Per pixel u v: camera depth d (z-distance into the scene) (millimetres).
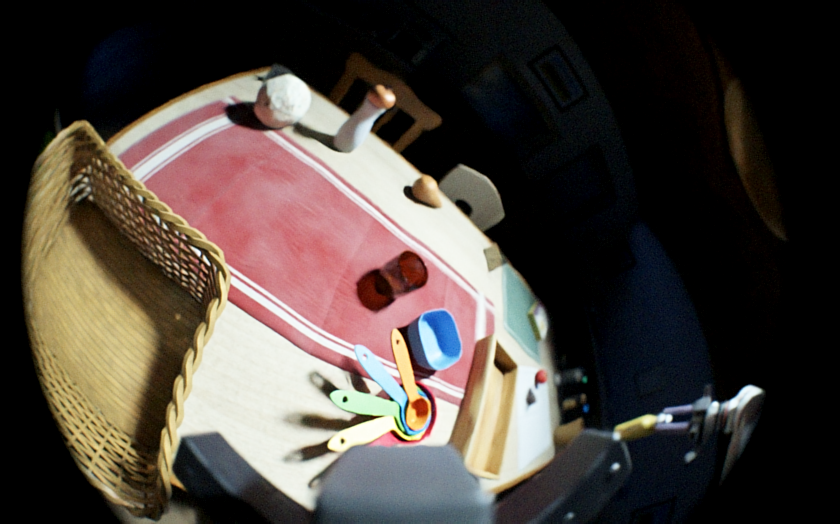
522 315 789
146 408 80
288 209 316
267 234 277
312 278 301
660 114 850
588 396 1619
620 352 1937
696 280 1110
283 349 233
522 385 584
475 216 919
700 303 977
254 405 178
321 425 217
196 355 93
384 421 226
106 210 86
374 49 1337
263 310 235
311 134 419
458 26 1415
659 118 867
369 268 382
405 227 503
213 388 154
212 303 116
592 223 2890
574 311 2336
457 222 707
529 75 1662
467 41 1539
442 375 387
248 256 246
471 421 329
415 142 2601
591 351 1885
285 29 1111
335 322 298
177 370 129
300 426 200
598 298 2618
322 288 306
